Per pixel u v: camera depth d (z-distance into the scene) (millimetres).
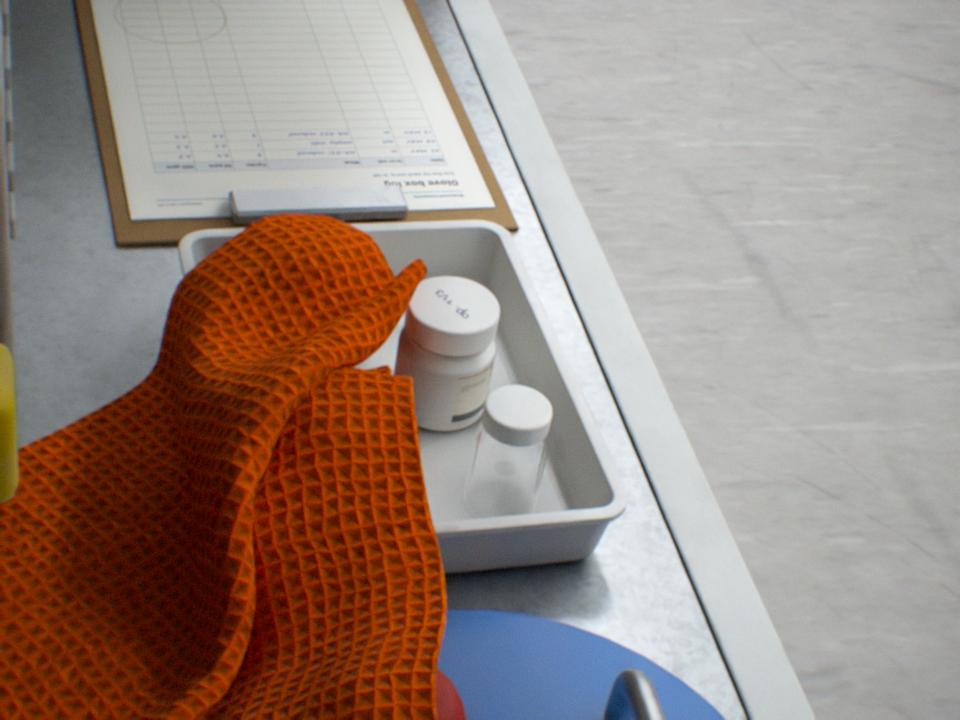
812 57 1514
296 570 726
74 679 710
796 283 1246
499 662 729
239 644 705
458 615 747
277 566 727
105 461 810
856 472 1095
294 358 764
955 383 1181
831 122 1431
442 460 844
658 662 766
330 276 846
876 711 944
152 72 1076
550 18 1501
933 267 1287
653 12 1537
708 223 1289
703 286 1227
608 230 1264
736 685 772
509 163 1061
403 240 927
